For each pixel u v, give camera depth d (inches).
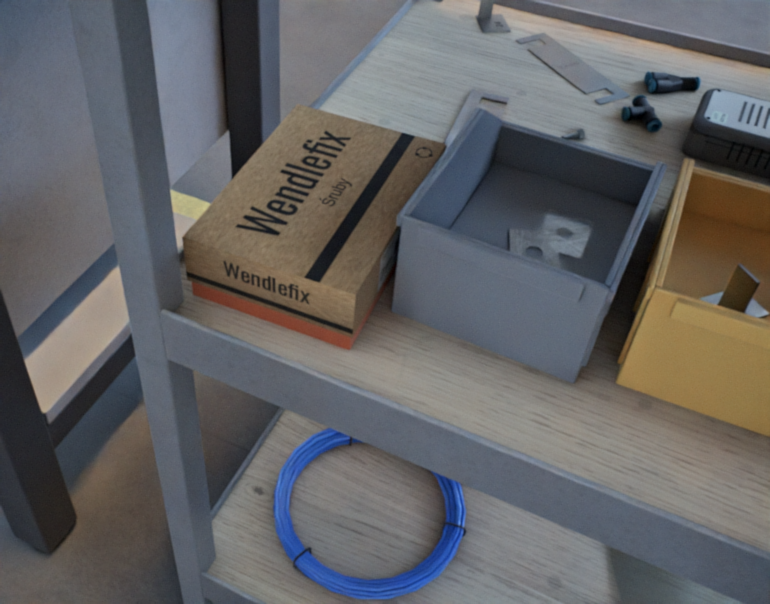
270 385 18.97
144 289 18.90
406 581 27.64
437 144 21.64
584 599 27.87
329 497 30.45
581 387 18.42
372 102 26.39
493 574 28.45
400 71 27.74
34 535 35.72
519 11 30.87
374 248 18.77
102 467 40.22
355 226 19.29
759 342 16.00
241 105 41.40
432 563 28.11
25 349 35.24
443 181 19.59
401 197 20.07
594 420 17.79
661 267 16.93
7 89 28.14
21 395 30.74
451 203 21.10
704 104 24.50
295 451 31.17
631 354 17.78
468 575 28.41
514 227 21.97
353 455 31.75
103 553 37.09
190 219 41.35
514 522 29.85
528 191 23.06
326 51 68.50
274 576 28.28
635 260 21.36
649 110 25.61
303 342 19.23
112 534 37.75
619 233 21.86
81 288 37.84
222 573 28.33
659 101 26.67
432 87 27.07
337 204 19.85
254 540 29.21
